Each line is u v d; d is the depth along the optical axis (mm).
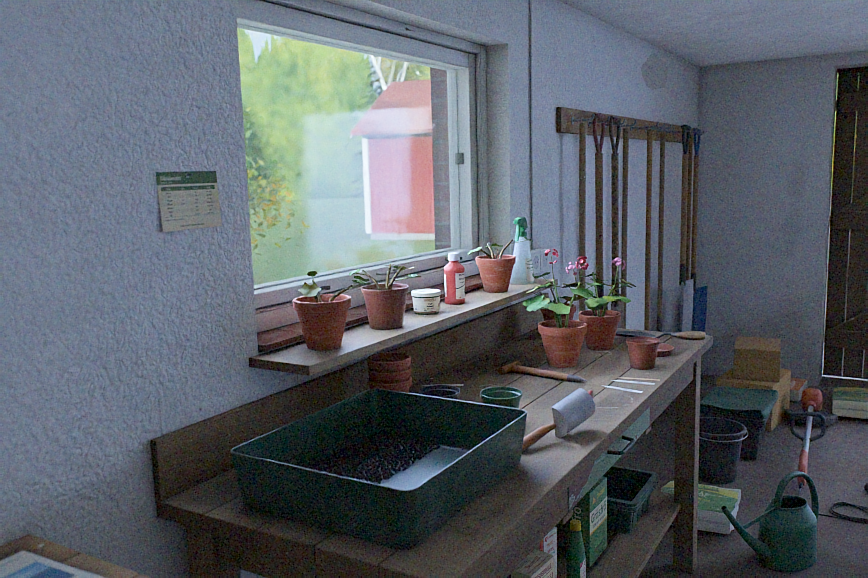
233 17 1571
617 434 1812
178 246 1480
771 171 5038
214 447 1557
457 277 2240
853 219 5056
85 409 1328
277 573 1408
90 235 1318
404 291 1907
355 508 1263
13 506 1228
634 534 2537
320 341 1695
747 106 5058
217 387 1586
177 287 1484
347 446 1692
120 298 1376
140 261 1408
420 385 2195
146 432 1440
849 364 5213
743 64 5035
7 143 1189
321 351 1695
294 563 1382
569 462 1588
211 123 1535
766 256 5126
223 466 1581
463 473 1350
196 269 1522
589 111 3331
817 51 4637
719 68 5113
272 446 1495
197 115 1504
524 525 1360
